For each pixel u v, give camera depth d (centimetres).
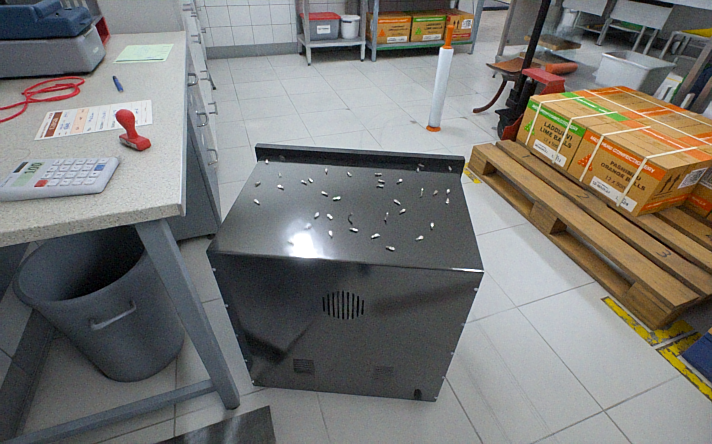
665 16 209.2
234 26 353.6
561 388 111.1
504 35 319.4
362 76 336.2
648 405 107.9
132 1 134.2
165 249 61.8
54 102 83.7
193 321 75.1
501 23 548.5
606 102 192.9
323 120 258.2
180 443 89.5
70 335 89.7
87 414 101.4
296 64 359.0
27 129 72.9
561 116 180.3
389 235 76.7
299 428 100.2
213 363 86.4
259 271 74.1
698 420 104.9
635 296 131.4
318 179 92.7
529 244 162.0
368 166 98.5
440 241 75.7
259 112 265.8
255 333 89.6
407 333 84.6
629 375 115.1
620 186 158.9
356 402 106.1
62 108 81.3
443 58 219.1
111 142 69.7
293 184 90.6
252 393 107.3
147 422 100.3
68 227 52.1
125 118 64.1
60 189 54.9
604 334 126.6
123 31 138.7
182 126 76.4
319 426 100.7
